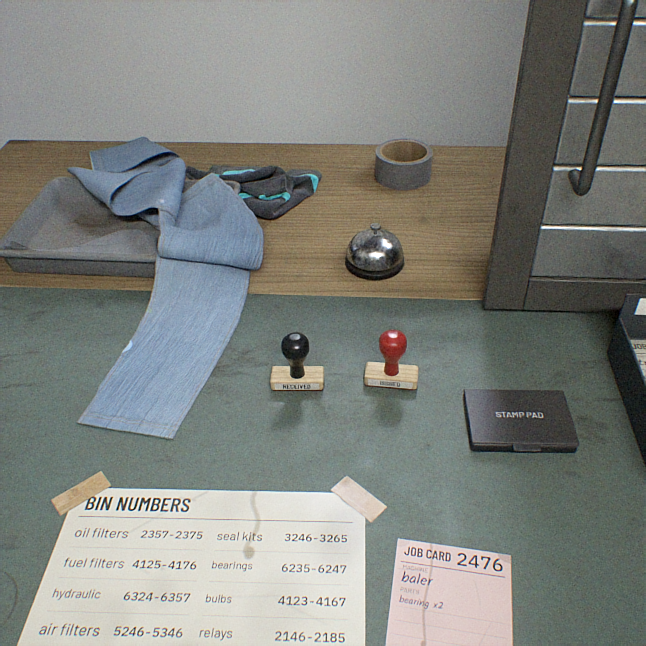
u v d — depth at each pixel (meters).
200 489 0.700
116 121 1.465
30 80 1.417
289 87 1.392
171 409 0.781
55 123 1.477
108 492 0.699
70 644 0.581
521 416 0.743
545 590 0.609
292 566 0.631
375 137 1.451
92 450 0.742
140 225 1.079
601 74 0.686
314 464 0.720
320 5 1.285
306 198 1.138
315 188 1.141
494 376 0.813
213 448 0.740
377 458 0.724
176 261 0.930
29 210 1.046
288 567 0.631
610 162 0.747
